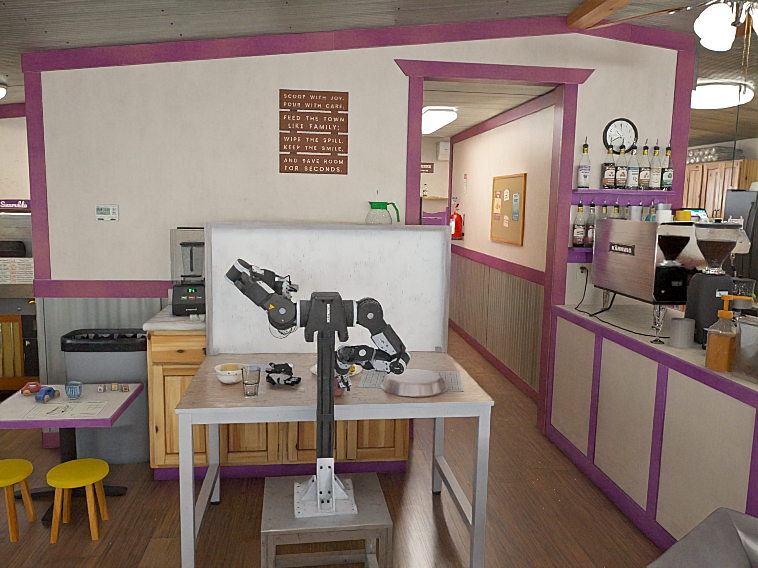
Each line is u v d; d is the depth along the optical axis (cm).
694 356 273.8
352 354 225.6
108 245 369.7
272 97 370.0
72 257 368.1
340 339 212.6
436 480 328.4
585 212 403.7
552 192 408.0
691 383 261.6
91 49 352.6
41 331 370.6
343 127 375.3
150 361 323.2
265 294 211.2
